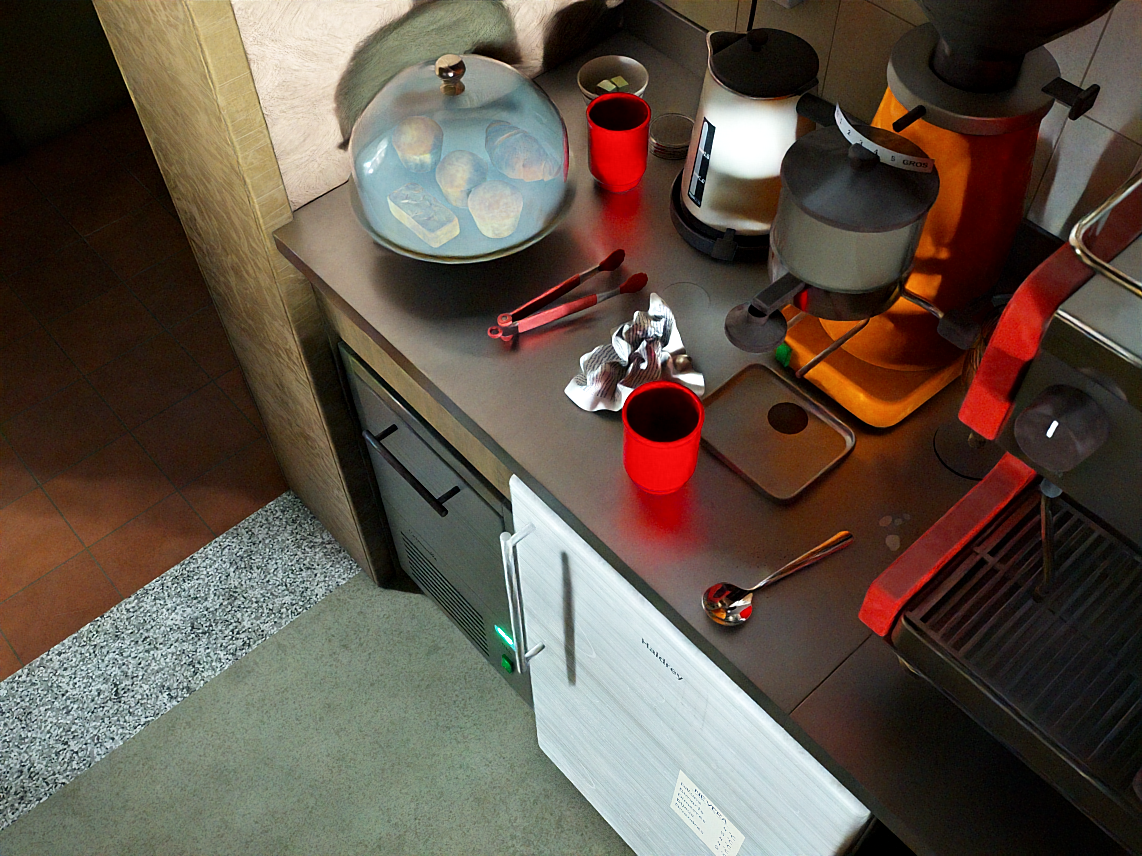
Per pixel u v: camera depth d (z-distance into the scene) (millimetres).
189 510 2186
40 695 1958
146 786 1858
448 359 1230
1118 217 674
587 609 1245
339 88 1314
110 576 2100
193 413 2331
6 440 2296
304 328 1502
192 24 1127
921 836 914
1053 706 838
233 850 1793
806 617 1035
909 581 888
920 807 928
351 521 1923
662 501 1114
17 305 2525
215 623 2037
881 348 1130
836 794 1002
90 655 2003
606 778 1610
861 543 1081
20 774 1874
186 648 2008
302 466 1984
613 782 1592
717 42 1238
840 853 1084
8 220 2695
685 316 1263
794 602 1044
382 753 1886
